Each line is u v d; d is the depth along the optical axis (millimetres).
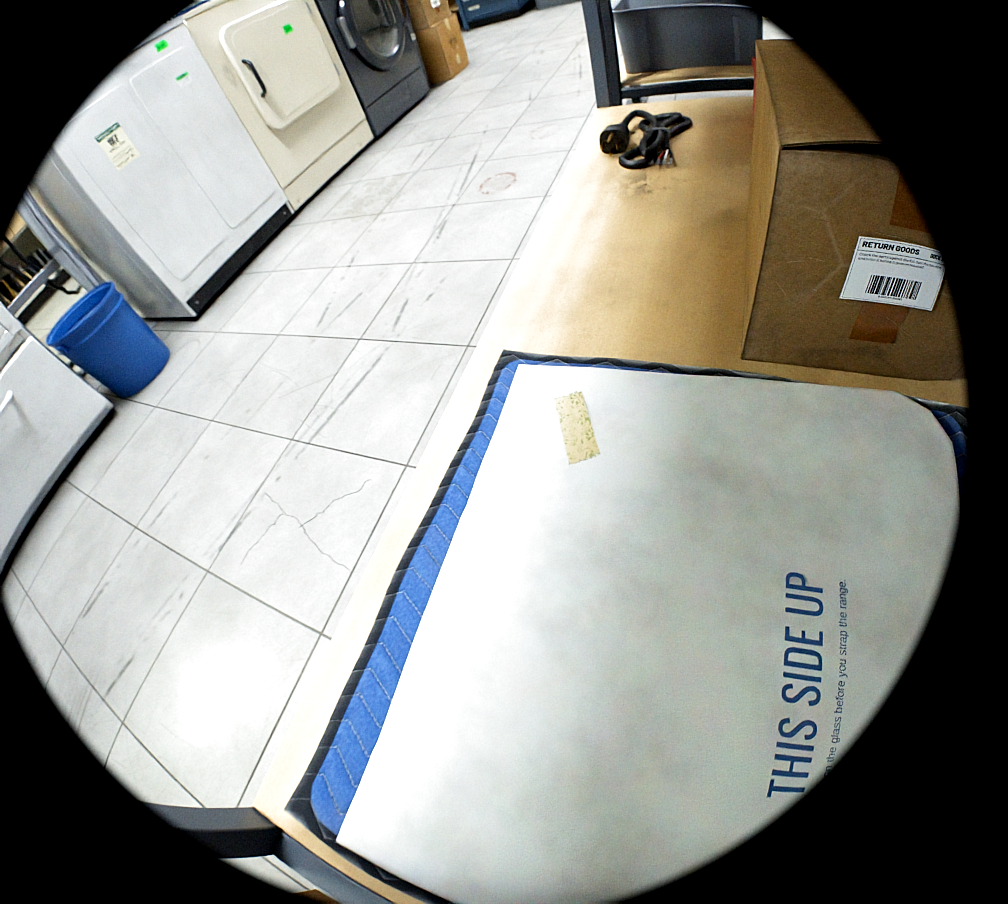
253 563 821
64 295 2732
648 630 363
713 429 453
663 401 492
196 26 1289
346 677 444
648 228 745
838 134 302
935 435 365
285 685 657
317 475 908
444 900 294
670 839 269
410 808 331
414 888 306
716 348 551
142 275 1432
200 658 728
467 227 1346
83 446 1318
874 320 405
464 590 433
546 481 477
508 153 1613
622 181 867
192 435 1139
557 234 815
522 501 474
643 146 866
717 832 260
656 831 276
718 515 400
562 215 851
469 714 363
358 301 1277
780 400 448
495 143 1717
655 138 910
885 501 352
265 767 586
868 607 311
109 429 1320
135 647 782
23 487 1107
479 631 404
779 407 444
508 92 2127
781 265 411
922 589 299
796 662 309
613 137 923
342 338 1185
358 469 883
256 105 1593
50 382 1153
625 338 609
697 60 1156
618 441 480
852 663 292
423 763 351
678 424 469
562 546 429
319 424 1002
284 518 865
